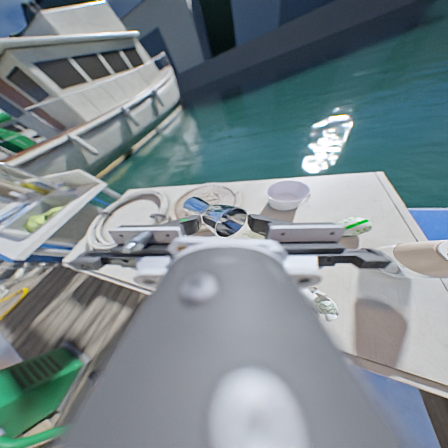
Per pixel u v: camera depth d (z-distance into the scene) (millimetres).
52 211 582
